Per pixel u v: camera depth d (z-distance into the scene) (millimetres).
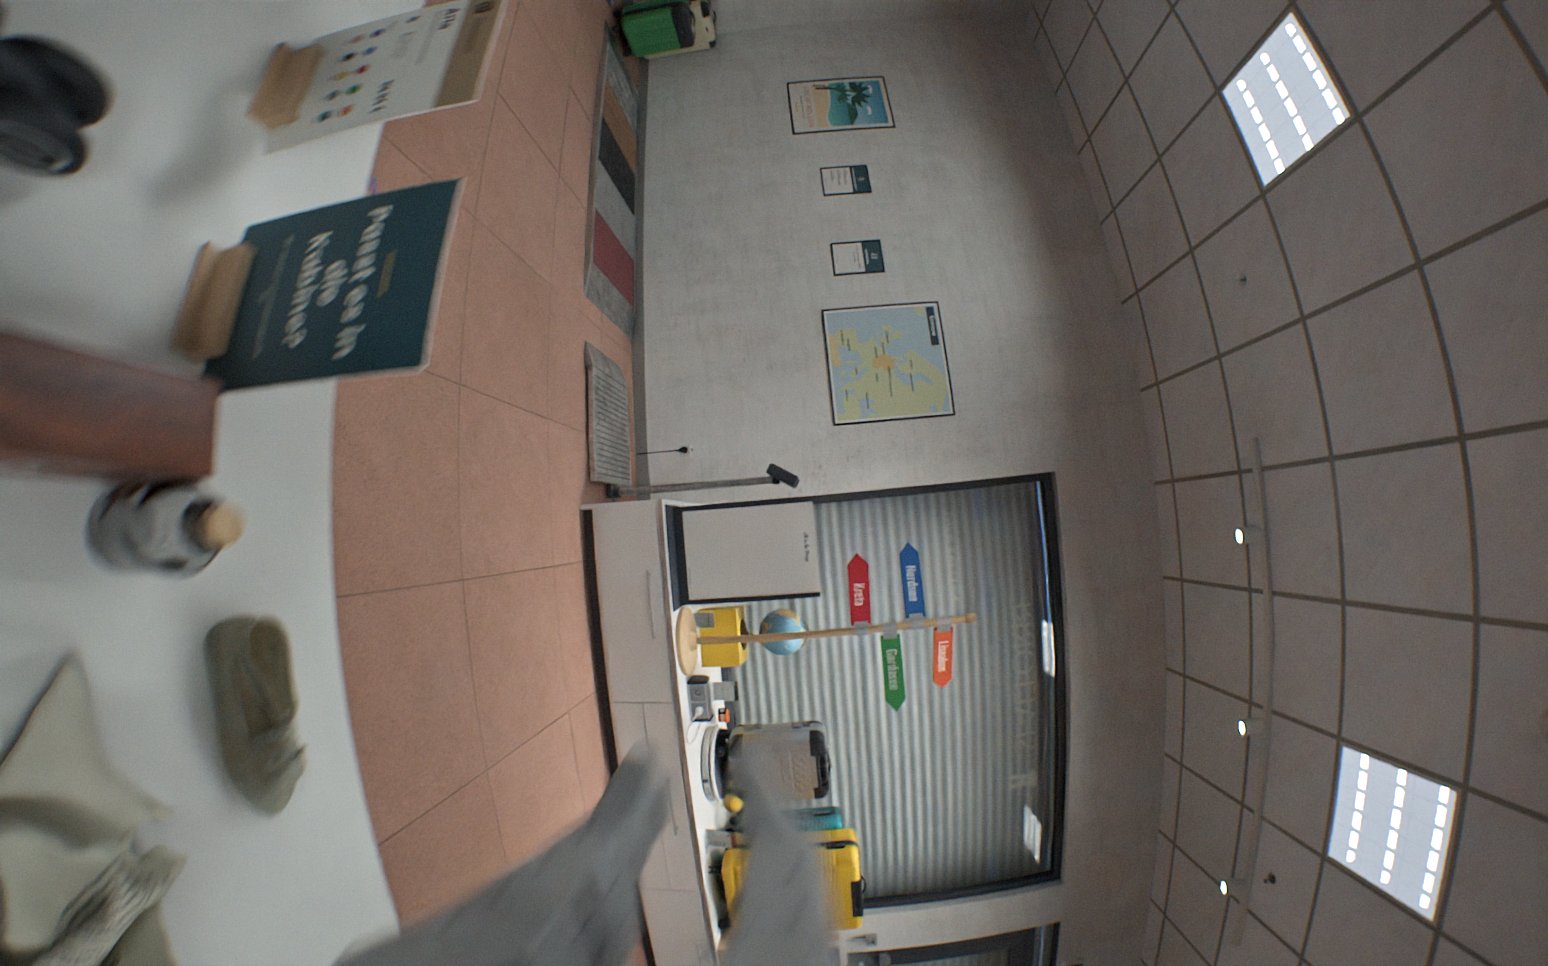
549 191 2158
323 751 237
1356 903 1106
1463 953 640
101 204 126
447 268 1442
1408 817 1046
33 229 97
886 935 2702
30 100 71
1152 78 2248
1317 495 1662
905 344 3173
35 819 72
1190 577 2602
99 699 117
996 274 3196
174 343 171
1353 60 1070
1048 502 3064
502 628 1599
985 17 3452
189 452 141
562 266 2301
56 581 109
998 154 3306
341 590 960
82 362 97
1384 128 1050
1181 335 2544
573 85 2379
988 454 3063
